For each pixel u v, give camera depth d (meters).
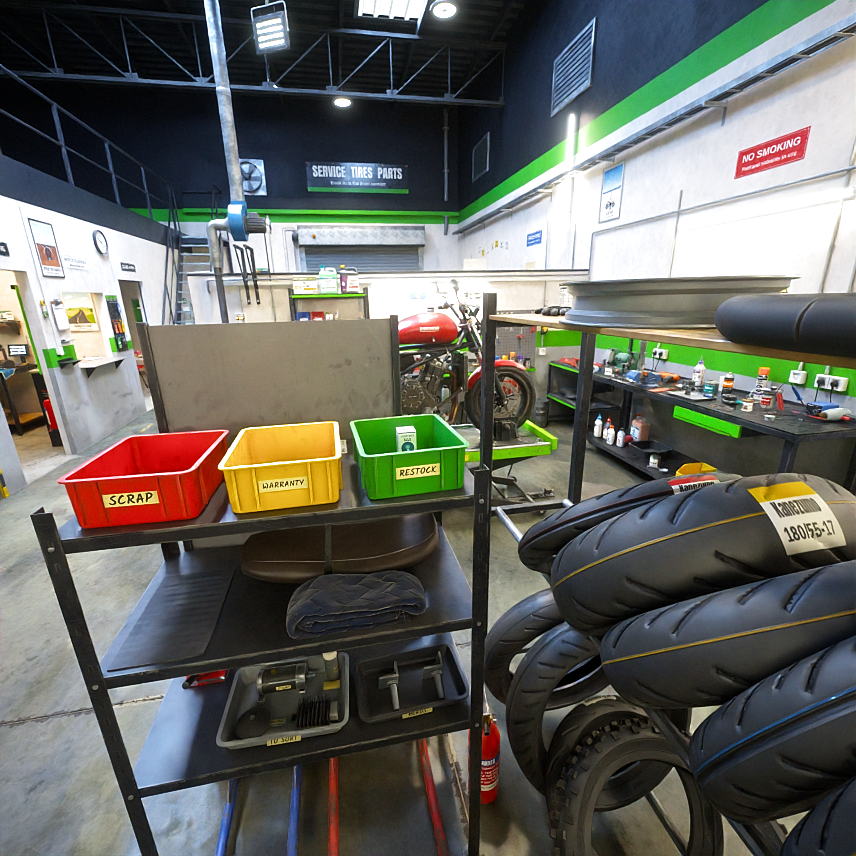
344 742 1.134
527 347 5.665
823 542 0.688
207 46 7.634
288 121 9.699
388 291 5.141
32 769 1.669
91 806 1.542
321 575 1.122
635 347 4.819
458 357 3.287
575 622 0.917
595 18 5.017
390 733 1.154
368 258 10.805
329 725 1.132
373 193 10.452
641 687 0.697
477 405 3.411
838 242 2.820
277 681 1.250
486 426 1.648
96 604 2.575
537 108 6.553
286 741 1.126
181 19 6.518
